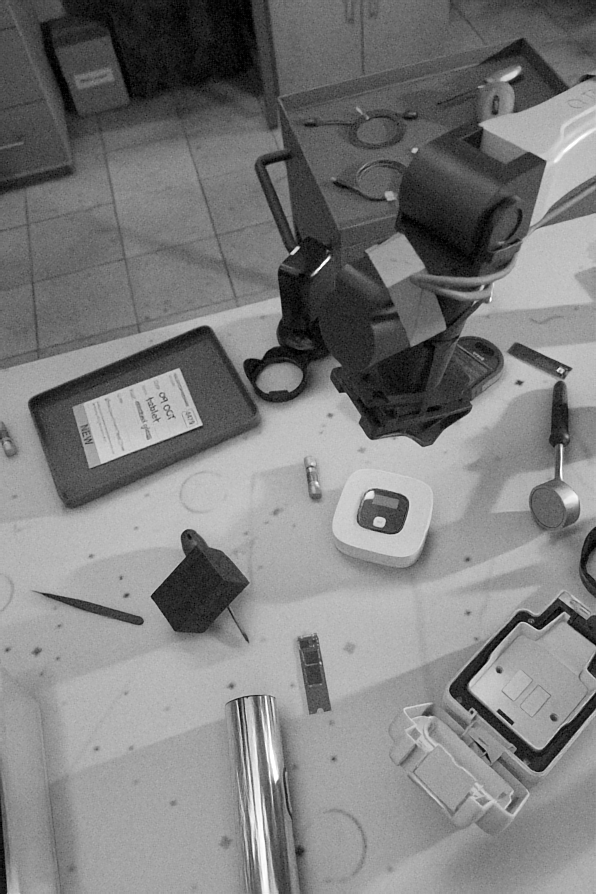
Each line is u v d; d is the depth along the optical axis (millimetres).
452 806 502
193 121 2728
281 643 761
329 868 644
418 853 643
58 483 887
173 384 965
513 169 464
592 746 675
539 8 2908
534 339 949
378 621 763
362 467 869
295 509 847
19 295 2298
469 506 825
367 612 769
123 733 727
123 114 2804
